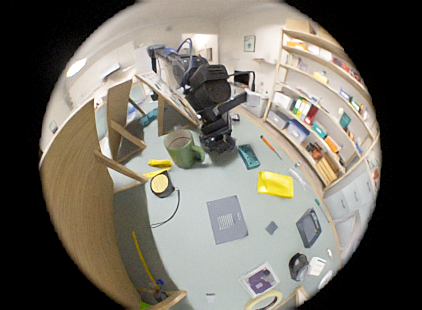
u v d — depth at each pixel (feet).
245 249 0.529
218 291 0.278
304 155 3.570
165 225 0.661
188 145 0.770
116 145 1.033
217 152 1.064
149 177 0.934
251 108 5.943
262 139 1.200
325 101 1.908
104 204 0.475
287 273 0.259
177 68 0.496
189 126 1.404
